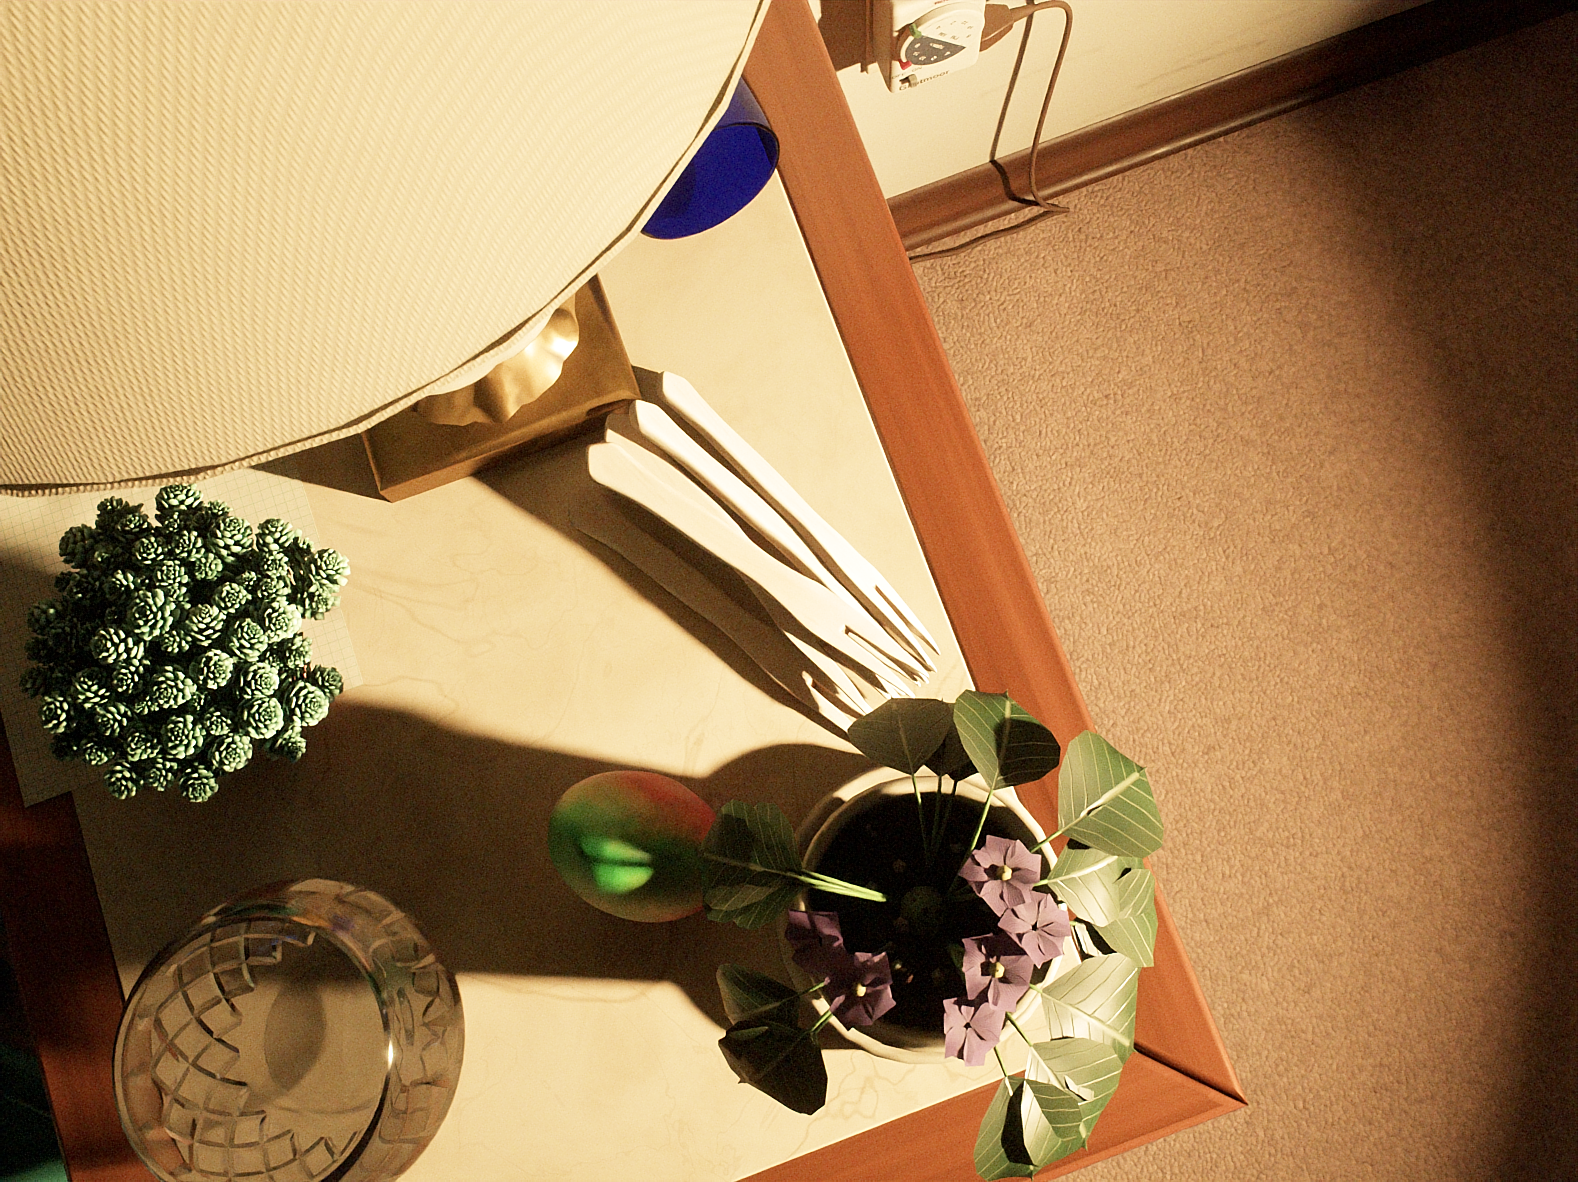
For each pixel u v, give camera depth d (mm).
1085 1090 603
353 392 374
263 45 287
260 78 292
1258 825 1316
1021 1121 591
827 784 758
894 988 666
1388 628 1346
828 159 824
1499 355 1391
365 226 334
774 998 622
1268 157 1435
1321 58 1385
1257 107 1434
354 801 763
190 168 301
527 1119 732
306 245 330
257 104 296
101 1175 733
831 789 757
